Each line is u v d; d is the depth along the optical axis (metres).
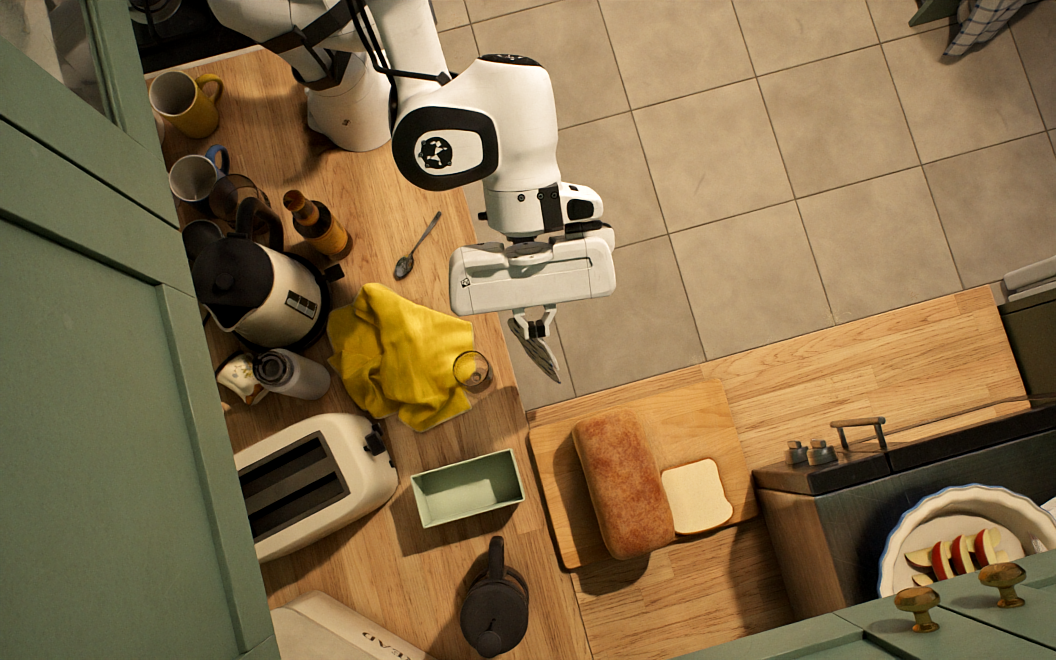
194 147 1.323
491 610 1.055
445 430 1.271
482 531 1.254
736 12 2.302
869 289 2.213
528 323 0.922
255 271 1.073
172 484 0.607
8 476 0.421
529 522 1.255
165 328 0.671
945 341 1.280
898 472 0.997
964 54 2.283
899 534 0.941
